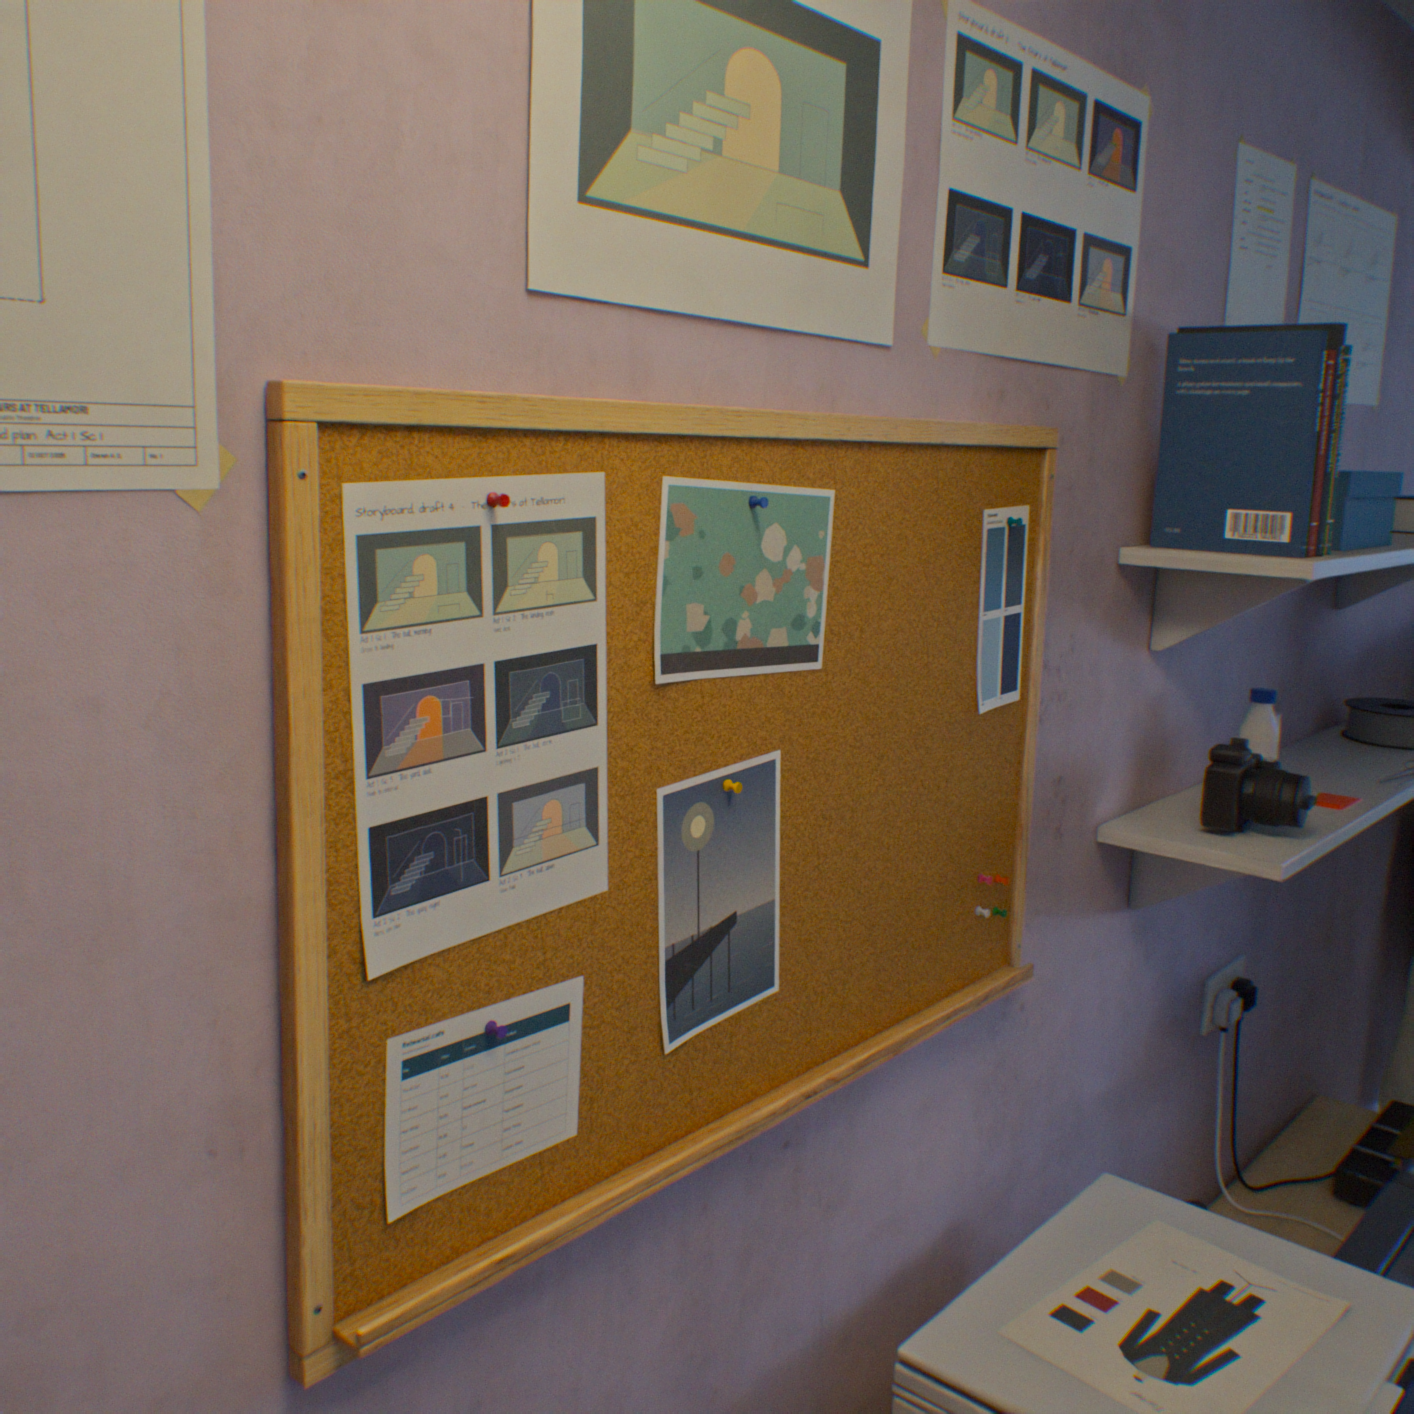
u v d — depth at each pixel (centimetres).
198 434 73.5
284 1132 83.3
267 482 77.1
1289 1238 204.2
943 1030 144.8
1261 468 152.8
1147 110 152.3
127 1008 74.9
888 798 128.3
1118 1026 180.6
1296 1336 132.8
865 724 123.8
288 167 75.5
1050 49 134.5
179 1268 79.4
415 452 82.9
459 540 86.2
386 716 83.8
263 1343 84.5
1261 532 153.5
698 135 98.8
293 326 77.0
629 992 104.2
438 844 88.2
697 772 106.9
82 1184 74.2
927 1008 138.7
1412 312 238.1
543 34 87.1
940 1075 145.6
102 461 69.8
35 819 69.7
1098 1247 146.8
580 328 93.3
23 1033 70.7
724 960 112.5
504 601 89.7
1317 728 228.4
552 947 97.3
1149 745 176.1
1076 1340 131.2
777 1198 125.3
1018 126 132.0
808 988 122.4
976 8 124.2
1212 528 157.0
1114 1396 123.5
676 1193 113.8
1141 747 174.3
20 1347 72.8
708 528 103.9
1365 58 203.4
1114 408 155.9
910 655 128.0
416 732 85.6
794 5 104.9
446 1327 96.1
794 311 109.8
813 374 113.3
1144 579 168.3
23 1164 71.6
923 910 135.9
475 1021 92.6
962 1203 153.3
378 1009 86.4
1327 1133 236.5
